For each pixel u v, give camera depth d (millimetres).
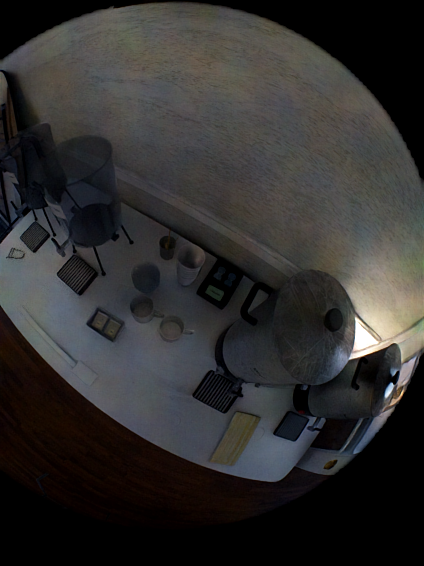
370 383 297
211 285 867
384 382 257
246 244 795
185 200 825
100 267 844
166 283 884
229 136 515
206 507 803
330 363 305
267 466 535
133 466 1047
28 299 817
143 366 743
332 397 441
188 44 312
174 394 702
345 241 505
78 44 377
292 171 479
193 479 1000
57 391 1268
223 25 209
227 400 680
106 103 626
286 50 200
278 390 705
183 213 917
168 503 847
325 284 376
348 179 371
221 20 191
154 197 946
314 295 359
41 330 759
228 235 834
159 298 856
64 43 366
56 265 893
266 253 762
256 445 597
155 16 227
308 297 358
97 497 812
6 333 1405
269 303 415
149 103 552
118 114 651
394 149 182
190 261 817
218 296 848
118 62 440
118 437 1159
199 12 178
